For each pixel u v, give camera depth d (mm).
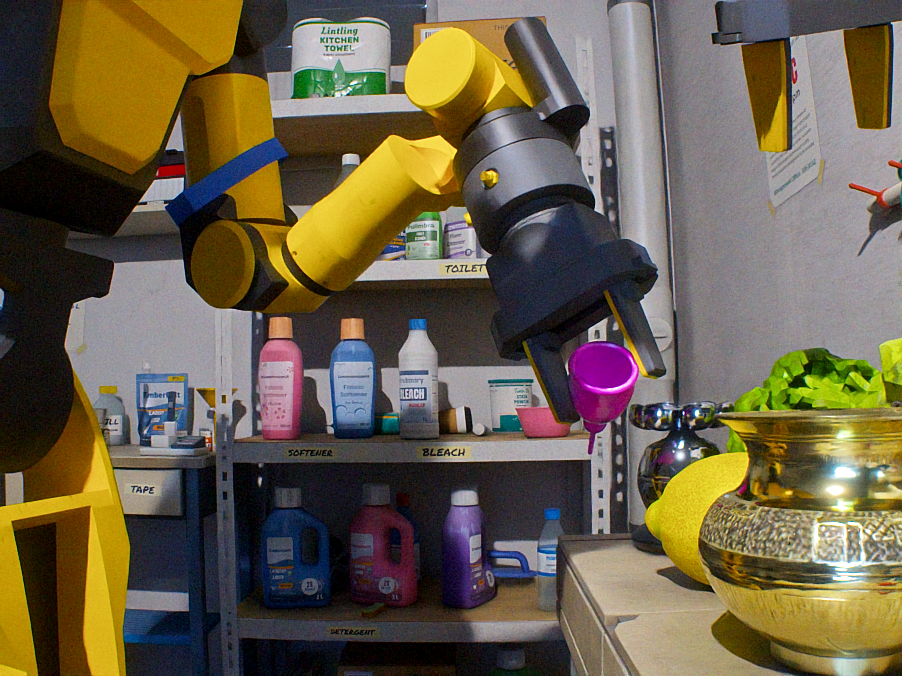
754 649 301
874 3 370
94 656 519
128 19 473
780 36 362
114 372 1996
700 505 387
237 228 643
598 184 1553
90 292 538
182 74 549
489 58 541
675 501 401
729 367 1519
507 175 512
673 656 300
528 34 556
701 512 386
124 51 479
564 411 497
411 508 1935
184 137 704
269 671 1921
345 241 631
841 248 1013
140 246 2017
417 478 1939
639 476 524
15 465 490
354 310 1977
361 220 621
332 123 1738
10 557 436
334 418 1679
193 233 674
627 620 360
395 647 1788
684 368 1863
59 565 529
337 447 1542
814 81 1065
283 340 1639
